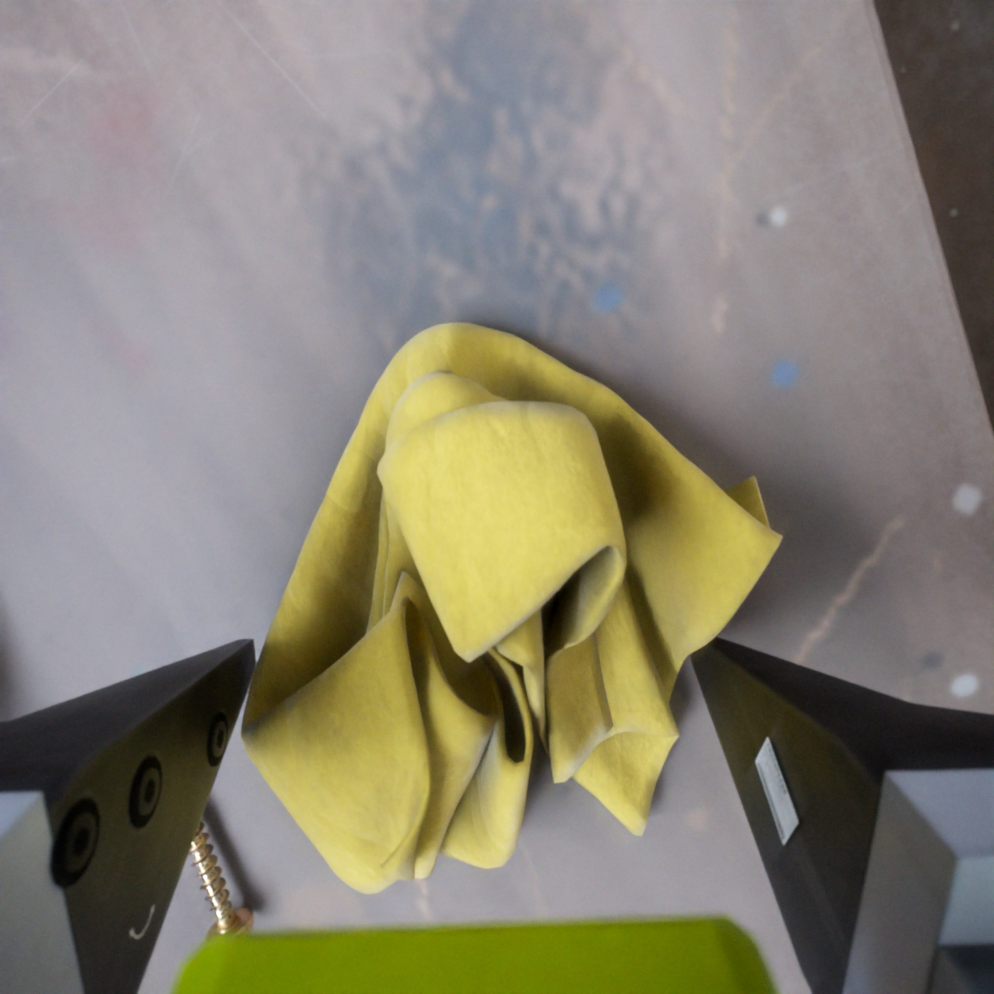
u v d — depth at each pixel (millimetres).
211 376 130
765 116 123
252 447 132
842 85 122
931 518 135
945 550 136
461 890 147
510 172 124
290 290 128
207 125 123
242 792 144
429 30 121
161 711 91
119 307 128
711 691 122
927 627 138
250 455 132
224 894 142
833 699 94
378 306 128
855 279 127
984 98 938
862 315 128
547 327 129
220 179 124
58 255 127
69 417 131
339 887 147
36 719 86
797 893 89
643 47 121
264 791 144
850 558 136
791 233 126
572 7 120
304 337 129
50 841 67
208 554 136
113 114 123
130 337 129
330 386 130
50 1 120
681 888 147
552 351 129
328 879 147
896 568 136
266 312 128
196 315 128
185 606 137
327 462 133
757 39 121
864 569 136
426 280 127
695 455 133
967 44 927
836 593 137
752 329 129
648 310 128
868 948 74
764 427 132
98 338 129
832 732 82
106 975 77
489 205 125
